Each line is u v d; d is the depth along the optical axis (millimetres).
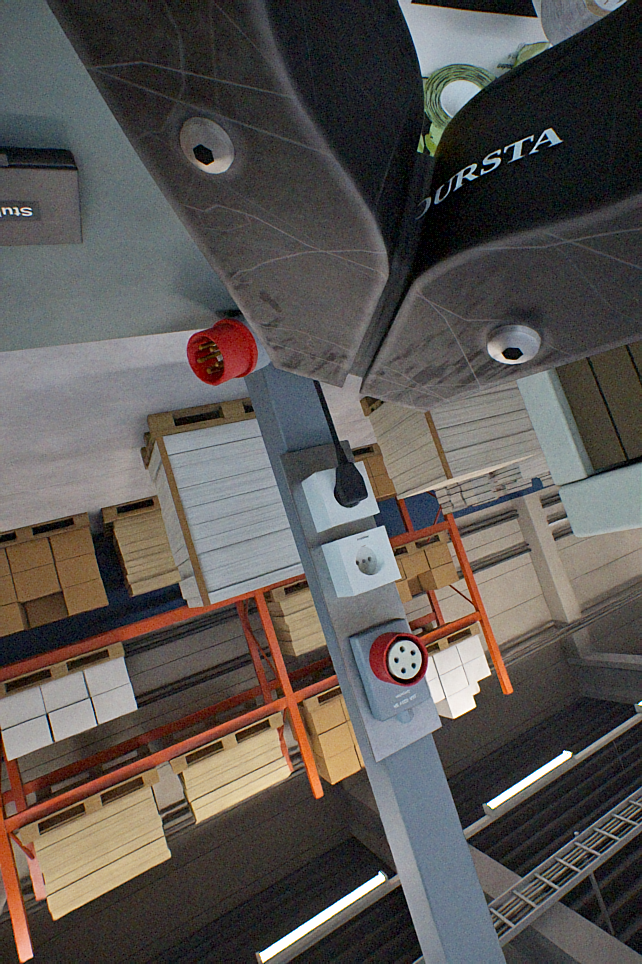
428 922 677
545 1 248
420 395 59
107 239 406
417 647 659
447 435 3764
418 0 296
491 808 5264
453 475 3687
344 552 662
